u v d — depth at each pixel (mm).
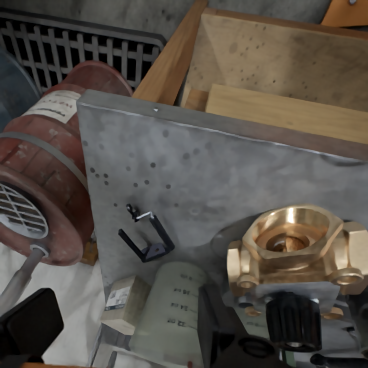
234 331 65
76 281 774
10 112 722
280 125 220
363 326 248
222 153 188
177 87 448
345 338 418
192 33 445
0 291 737
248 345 61
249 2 598
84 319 706
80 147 517
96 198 278
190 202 243
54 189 448
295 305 191
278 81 577
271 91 598
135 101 192
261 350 59
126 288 427
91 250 796
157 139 193
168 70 320
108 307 443
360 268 180
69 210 476
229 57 564
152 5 651
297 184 193
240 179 204
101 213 301
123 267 419
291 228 222
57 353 648
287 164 181
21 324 93
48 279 771
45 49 714
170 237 304
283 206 215
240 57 559
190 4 630
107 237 347
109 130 198
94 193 272
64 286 761
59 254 653
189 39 422
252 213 232
